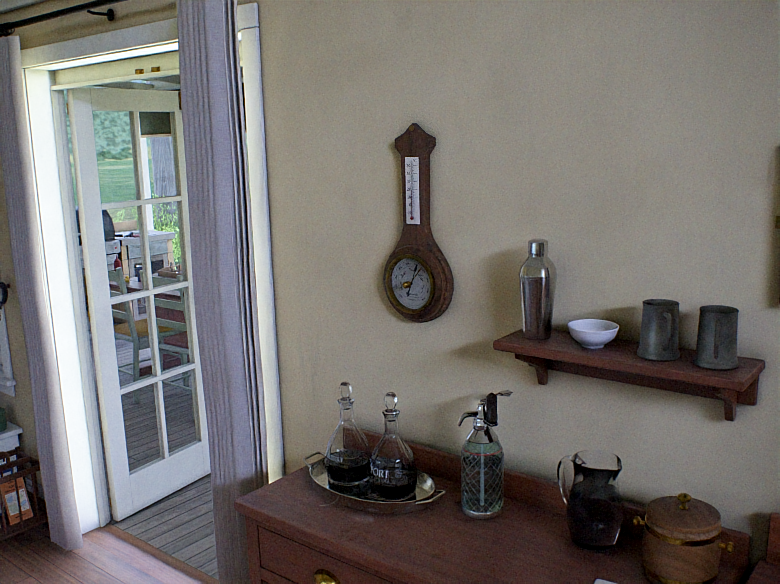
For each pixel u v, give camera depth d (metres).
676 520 1.487
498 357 1.920
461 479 1.844
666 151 1.573
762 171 1.465
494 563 1.629
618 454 1.761
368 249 2.124
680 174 1.563
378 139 2.034
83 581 3.155
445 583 1.561
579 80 1.662
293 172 2.252
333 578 1.779
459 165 1.892
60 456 3.251
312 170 2.203
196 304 2.425
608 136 1.644
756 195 1.479
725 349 1.458
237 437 2.431
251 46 2.246
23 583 3.144
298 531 1.807
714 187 1.526
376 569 1.664
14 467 3.724
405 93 1.954
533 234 1.799
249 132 2.316
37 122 3.176
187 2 2.214
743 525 1.607
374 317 2.154
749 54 1.441
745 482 1.589
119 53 2.700
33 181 3.021
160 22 2.489
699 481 1.651
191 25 2.220
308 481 2.048
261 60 2.253
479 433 1.801
